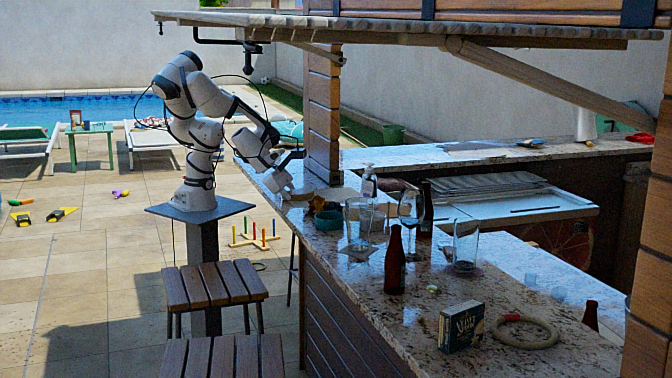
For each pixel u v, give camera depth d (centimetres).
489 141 355.2
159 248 485.7
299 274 309.8
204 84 233.4
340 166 294.1
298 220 217.8
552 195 306.6
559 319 149.7
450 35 87.1
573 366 129.8
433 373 126.7
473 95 729.4
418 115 863.6
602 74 537.0
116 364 327.0
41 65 1389.9
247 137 237.1
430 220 198.7
